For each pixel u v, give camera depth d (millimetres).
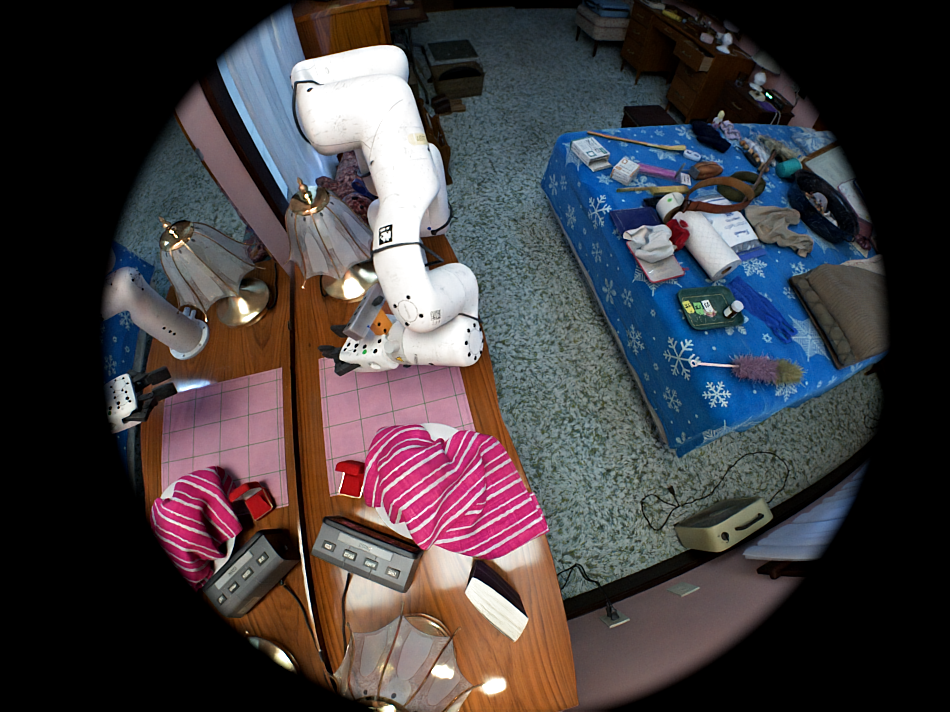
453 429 753
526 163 2482
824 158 1612
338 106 367
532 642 607
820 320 1118
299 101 375
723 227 1286
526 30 3719
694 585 1017
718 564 1122
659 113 2161
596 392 1706
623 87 3117
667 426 1300
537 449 1567
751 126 1796
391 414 807
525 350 1791
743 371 1033
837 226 1397
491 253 2082
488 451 761
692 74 2401
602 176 1482
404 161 403
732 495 1480
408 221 396
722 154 1625
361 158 588
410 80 2633
